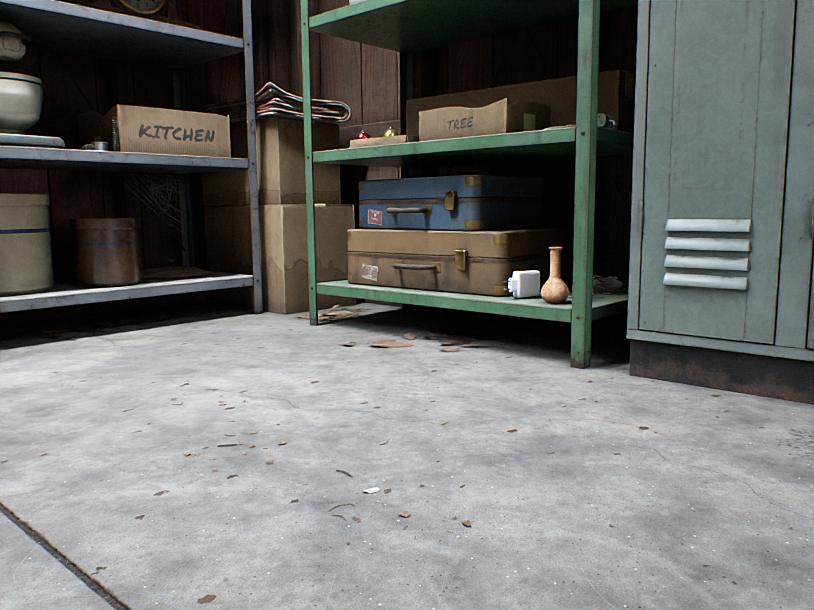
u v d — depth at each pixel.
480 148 1.602
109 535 0.741
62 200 2.334
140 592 0.629
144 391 1.336
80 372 1.499
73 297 1.859
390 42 2.135
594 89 1.411
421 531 0.745
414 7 1.765
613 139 1.505
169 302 2.569
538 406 1.210
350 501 0.824
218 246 2.547
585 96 1.410
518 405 1.218
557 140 1.466
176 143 2.104
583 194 1.438
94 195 2.413
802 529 0.737
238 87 2.813
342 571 0.664
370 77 2.557
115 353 1.698
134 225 2.038
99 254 1.984
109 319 2.203
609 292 1.741
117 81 2.352
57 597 0.621
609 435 1.052
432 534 0.738
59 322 2.186
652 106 1.316
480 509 0.798
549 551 0.698
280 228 2.268
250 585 0.640
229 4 2.746
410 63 2.293
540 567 0.667
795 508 0.789
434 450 0.995
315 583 0.643
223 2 2.726
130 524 0.767
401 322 2.121
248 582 0.645
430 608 0.601
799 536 0.721
